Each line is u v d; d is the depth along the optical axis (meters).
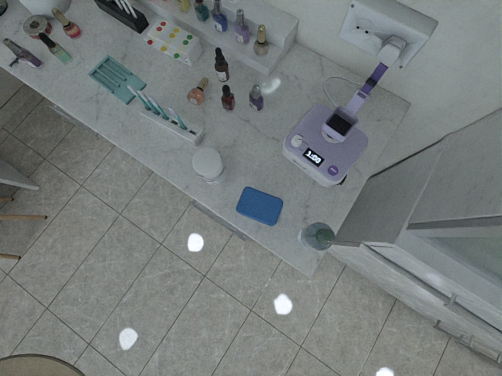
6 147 1.525
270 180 0.551
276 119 0.586
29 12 0.669
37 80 0.619
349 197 0.540
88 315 1.298
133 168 1.482
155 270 1.345
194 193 0.547
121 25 0.655
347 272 1.329
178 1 0.596
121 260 1.360
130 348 1.259
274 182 0.550
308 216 0.532
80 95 0.608
